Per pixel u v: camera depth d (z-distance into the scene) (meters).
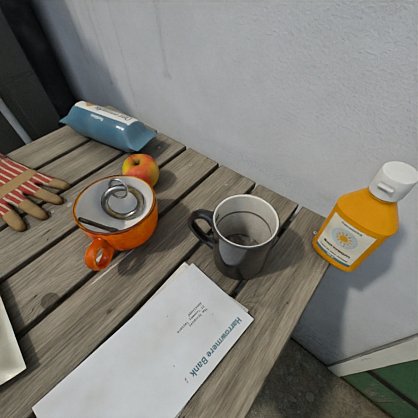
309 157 0.413
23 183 0.443
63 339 0.304
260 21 0.336
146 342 0.296
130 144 0.469
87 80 0.736
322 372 0.900
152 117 0.637
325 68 0.320
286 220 0.410
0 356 0.279
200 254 0.371
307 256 0.369
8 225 0.410
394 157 0.333
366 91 0.307
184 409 0.263
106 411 0.259
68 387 0.271
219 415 0.260
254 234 0.367
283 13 0.313
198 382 0.273
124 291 0.338
